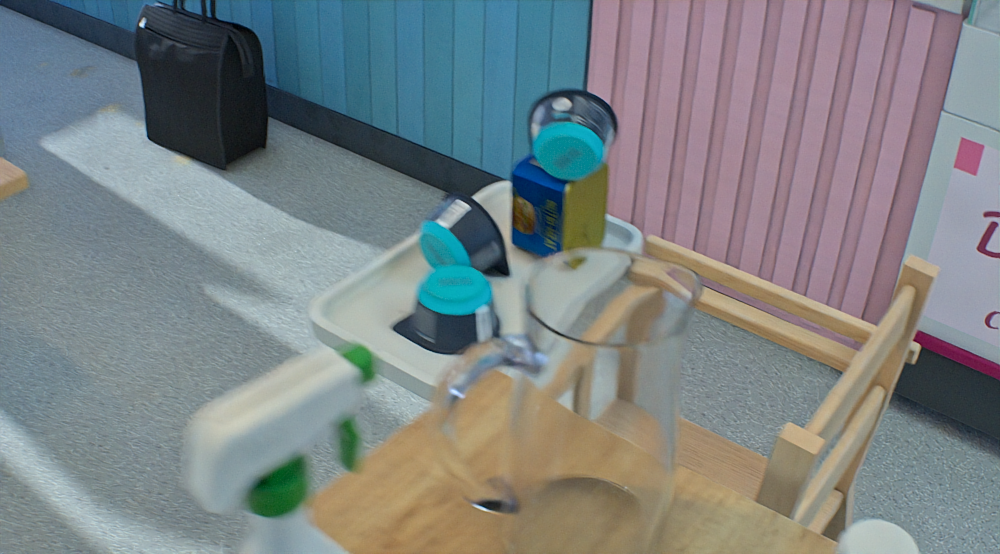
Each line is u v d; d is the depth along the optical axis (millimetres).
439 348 1155
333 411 476
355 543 735
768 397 2275
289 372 472
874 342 1006
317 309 1185
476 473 796
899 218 2076
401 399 2241
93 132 3209
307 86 3130
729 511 768
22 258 2628
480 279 1165
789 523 759
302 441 471
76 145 3137
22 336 2365
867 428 1156
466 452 814
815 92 2064
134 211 2828
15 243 2685
